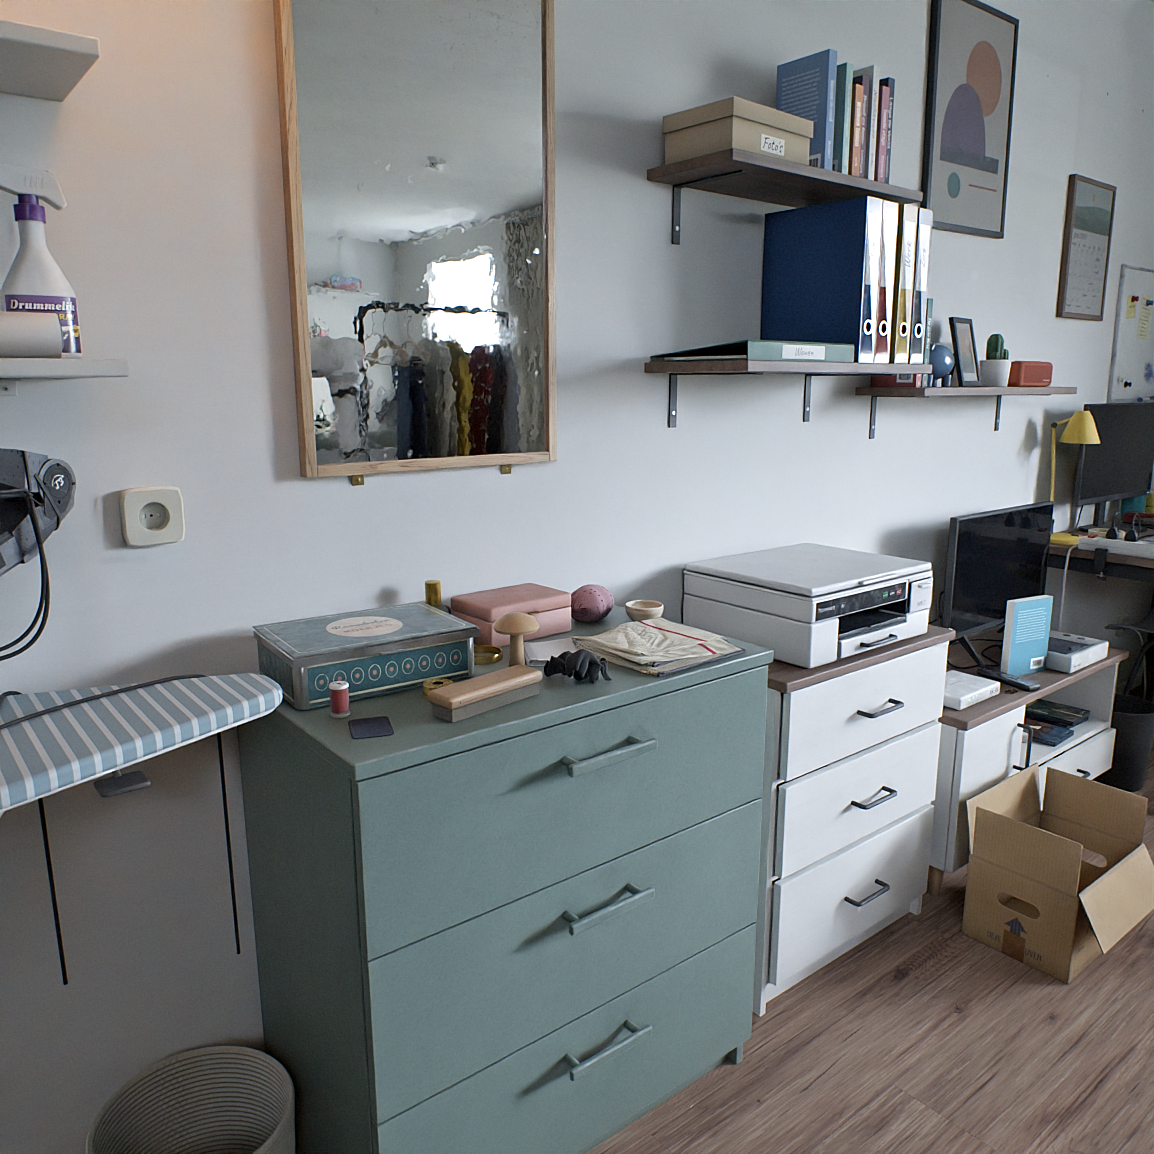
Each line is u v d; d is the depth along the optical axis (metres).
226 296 1.313
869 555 2.026
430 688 1.286
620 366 1.791
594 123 1.662
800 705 1.706
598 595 1.674
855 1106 1.594
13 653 1.052
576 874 1.333
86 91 1.164
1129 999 1.866
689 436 1.940
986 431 2.708
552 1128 1.381
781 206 2.005
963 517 2.408
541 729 1.246
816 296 1.892
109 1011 1.368
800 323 1.932
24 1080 1.307
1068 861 1.879
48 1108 1.334
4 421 1.167
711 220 1.881
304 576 1.454
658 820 1.420
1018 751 2.282
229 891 1.458
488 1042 1.272
